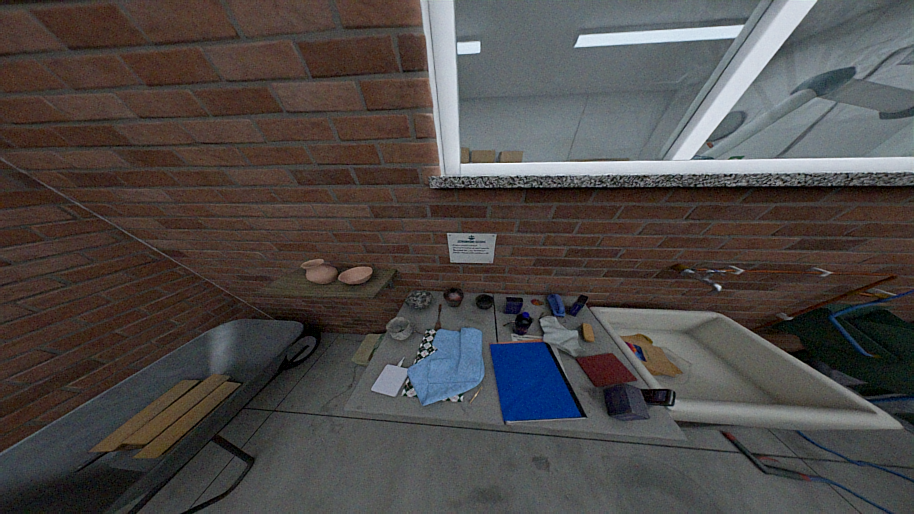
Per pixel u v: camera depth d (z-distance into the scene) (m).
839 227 0.567
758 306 0.887
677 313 0.792
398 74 0.388
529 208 0.591
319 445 0.909
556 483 0.791
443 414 0.476
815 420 0.458
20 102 0.470
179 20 0.353
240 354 1.034
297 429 0.967
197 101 0.445
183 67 0.402
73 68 0.415
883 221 0.546
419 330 0.726
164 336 0.910
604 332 0.708
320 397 1.102
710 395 0.641
